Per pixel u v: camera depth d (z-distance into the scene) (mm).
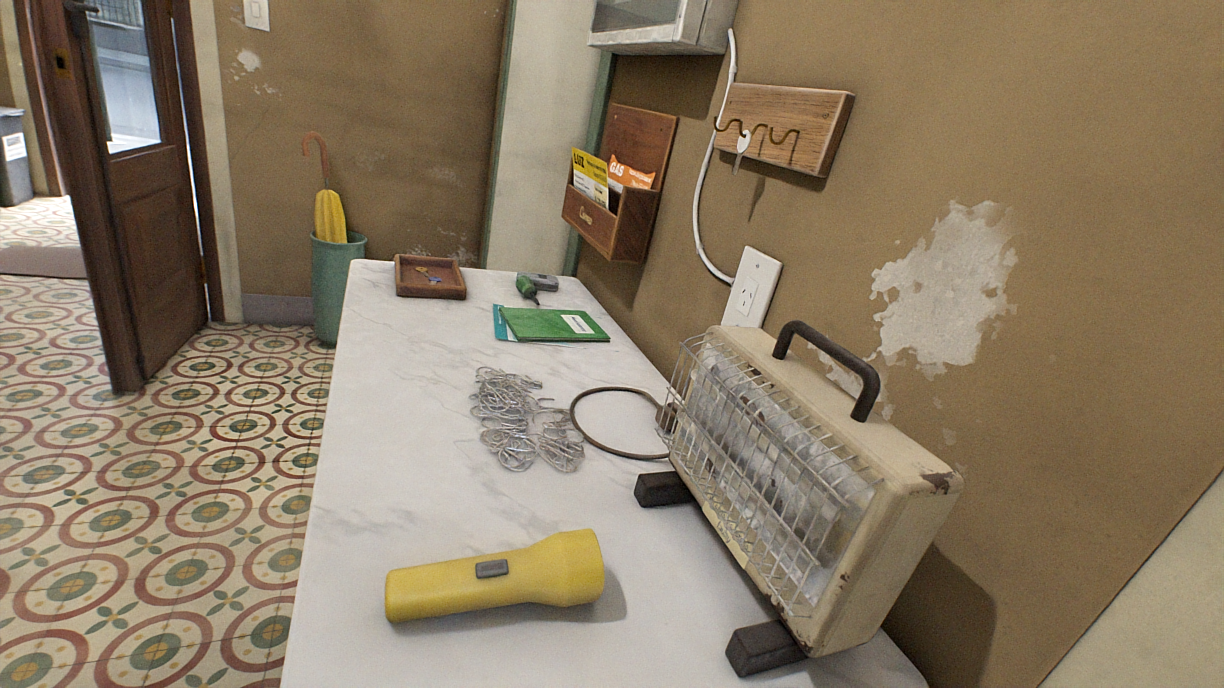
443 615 400
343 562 423
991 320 415
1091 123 360
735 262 716
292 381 1994
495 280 1101
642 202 896
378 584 412
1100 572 350
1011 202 404
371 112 2119
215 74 1899
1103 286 352
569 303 1071
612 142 1086
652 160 924
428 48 2089
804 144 581
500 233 2325
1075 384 365
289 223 2194
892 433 387
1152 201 331
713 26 722
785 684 409
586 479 582
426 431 598
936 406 454
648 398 755
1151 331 330
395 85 2106
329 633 370
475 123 2274
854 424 388
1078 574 361
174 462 1518
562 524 513
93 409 1641
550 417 679
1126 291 341
